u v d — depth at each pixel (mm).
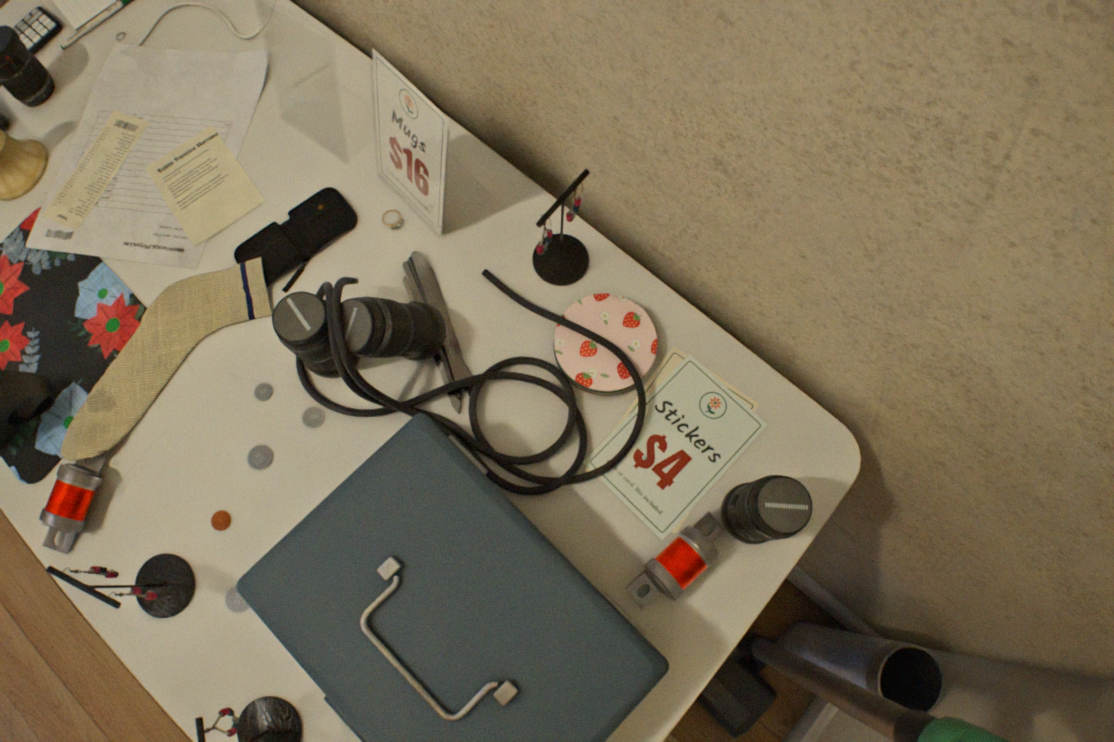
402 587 469
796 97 382
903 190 379
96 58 700
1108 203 288
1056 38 249
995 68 281
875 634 1187
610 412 608
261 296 618
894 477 670
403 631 460
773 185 458
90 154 661
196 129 674
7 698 1146
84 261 625
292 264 630
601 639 465
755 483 515
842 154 391
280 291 627
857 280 474
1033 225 331
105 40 707
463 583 471
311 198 650
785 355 635
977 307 407
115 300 615
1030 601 658
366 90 696
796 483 501
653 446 599
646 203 595
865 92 344
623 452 588
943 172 348
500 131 683
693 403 612
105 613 536
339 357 525
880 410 590
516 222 658
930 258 405
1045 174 303
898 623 1049
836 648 1014
